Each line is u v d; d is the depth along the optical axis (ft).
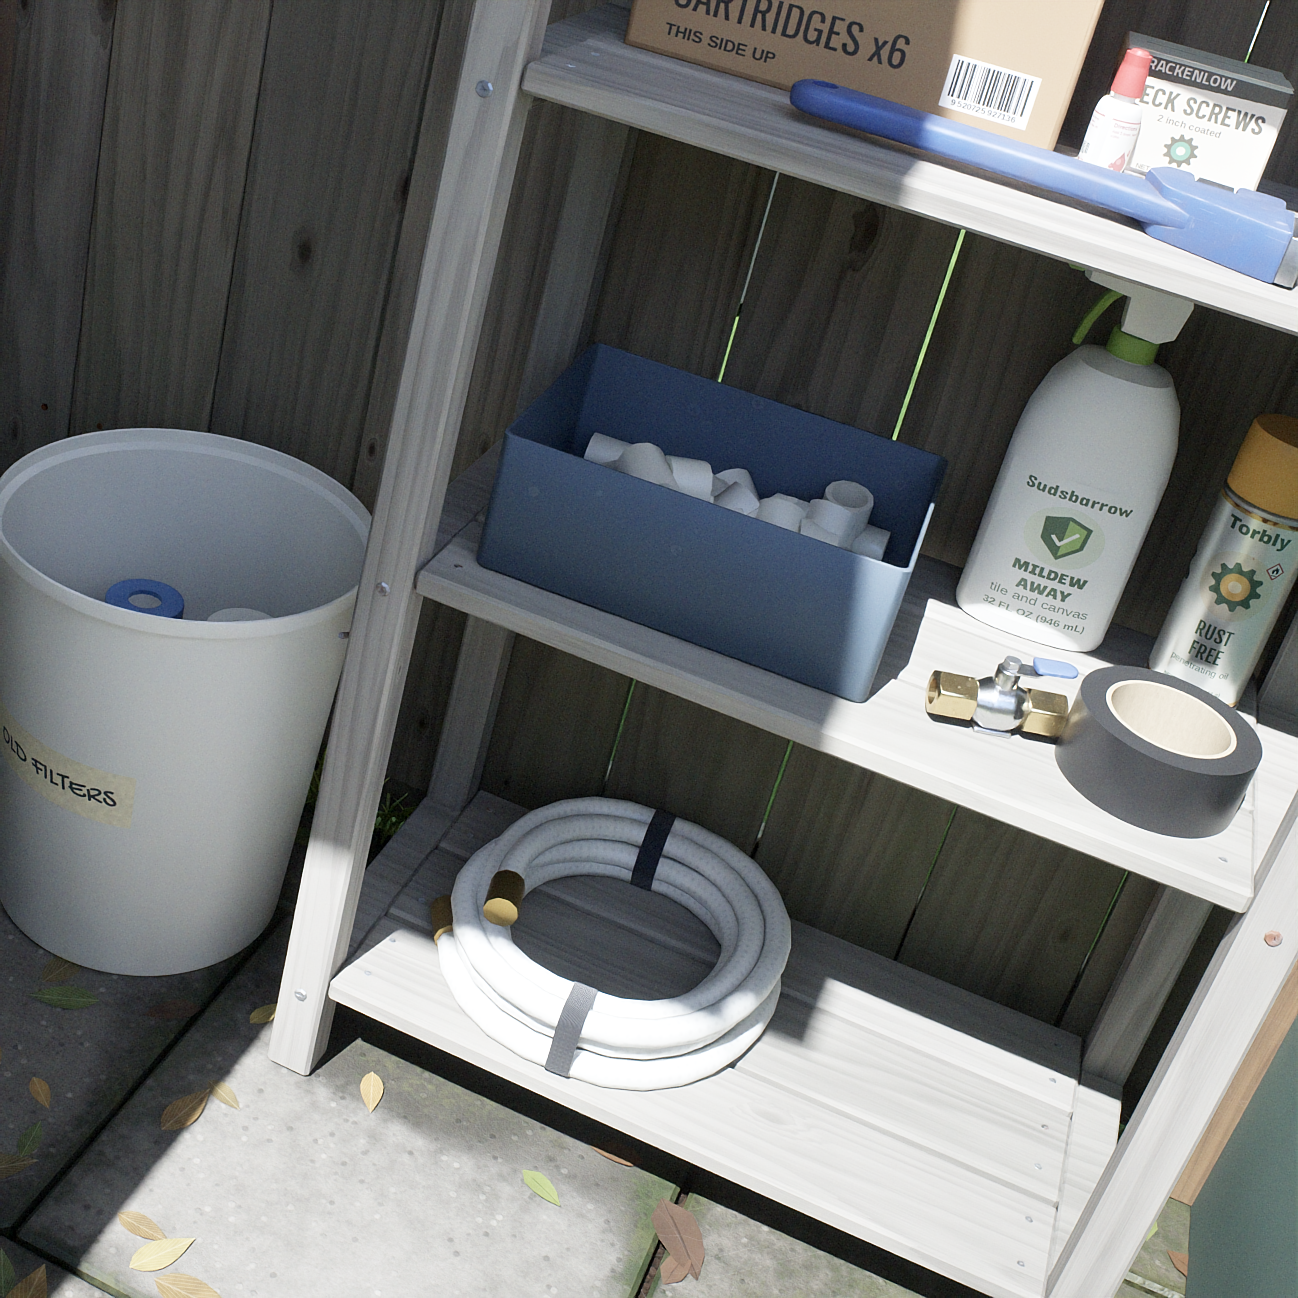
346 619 4.423
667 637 3.786
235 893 4.640
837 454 4.200
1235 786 3.466
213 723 4.258
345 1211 4.140
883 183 3.164
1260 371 4.023
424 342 3.608
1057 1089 4.511
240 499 4.955
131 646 4.114
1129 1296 4.368
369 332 4.851
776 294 4.390
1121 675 3.711
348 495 4.773
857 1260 4.309
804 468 4.241
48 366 5.298
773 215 4.323
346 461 5.025
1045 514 3.976
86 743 4.282
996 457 4.325
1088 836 3.457
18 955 4.647
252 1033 4.580
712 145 3.256
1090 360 3.866
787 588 3.652
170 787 4.332
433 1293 3.986
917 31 3.438
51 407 5.348
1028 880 4.693
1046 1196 4.183
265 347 4.992
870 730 3.620
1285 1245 3.768
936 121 3.254
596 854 4.820
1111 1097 4.552
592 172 4.270
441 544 3.986
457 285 3.535
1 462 5.497
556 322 4.444
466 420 4.838
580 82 3.310
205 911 4.606
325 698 4.536
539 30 3.364
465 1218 4.193
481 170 3.430
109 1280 3.851
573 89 3.317
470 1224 4.180
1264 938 3.379
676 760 4.969
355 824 4.118
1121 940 4.651
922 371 4.319
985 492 4.366
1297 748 3.951
